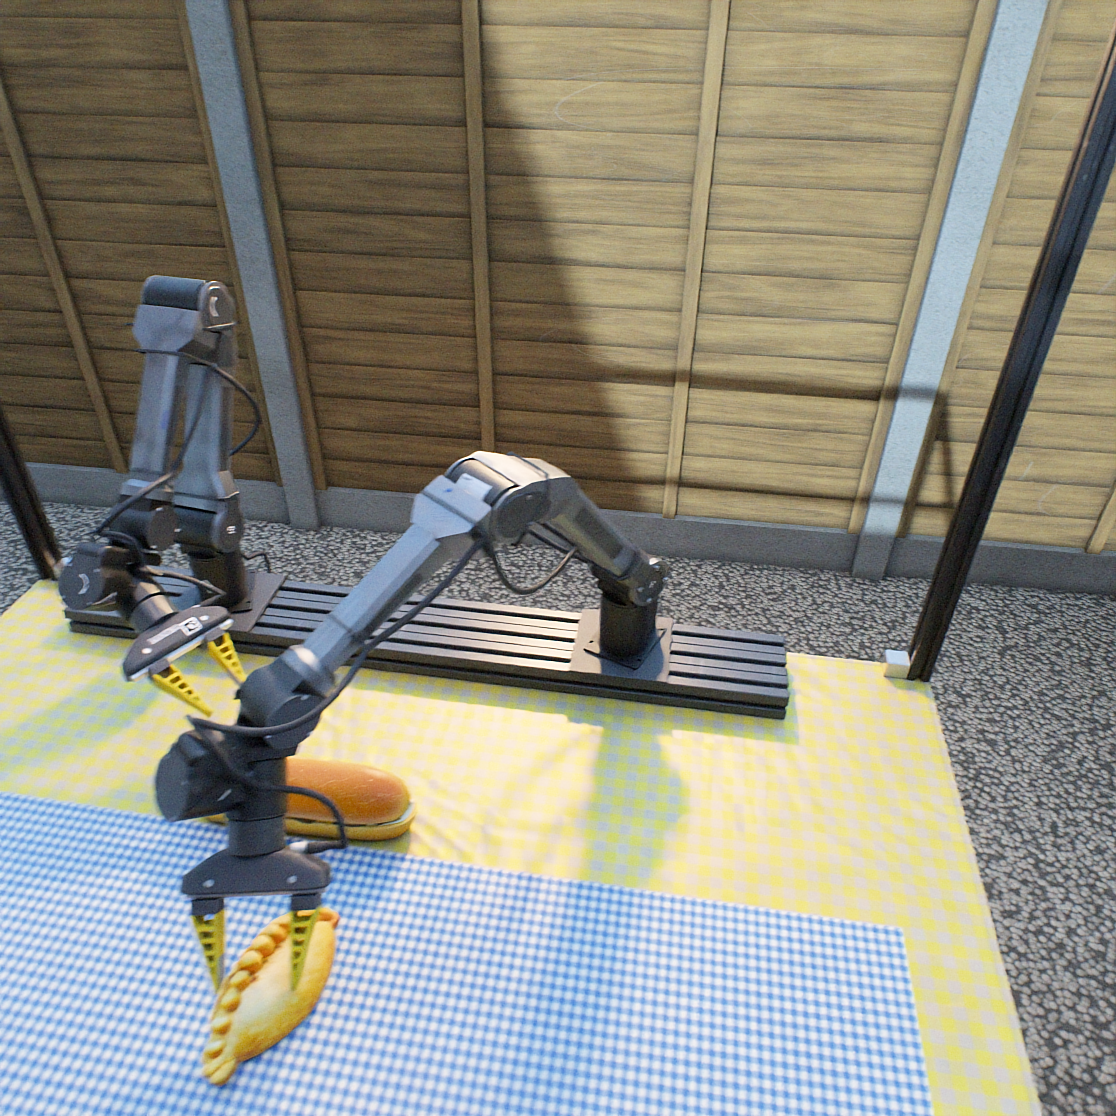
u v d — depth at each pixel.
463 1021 0.789
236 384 1.086
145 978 0.817
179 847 0.935
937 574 1.075
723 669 1.113
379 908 0.879
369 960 0.835
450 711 1.104
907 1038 0.779
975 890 0.903
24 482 1.231
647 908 0.882
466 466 0.839
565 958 0.838
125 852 0.929
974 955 0.845
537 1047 0.771
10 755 1.037
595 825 0.965
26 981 0.813
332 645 0.767
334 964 0.831
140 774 1.016
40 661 1.171
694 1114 0.728
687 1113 0.728
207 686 1.136
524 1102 0.734
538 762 1.038
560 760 1.040
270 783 0.772
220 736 0.745
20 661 1.170
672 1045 0.773
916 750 1.058
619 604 1.069
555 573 1.002
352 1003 0.801
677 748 1.057
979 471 0.966
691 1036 0.780
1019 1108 0.733
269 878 0.765
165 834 0.948
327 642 0.771
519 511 0.819
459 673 1.141
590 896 0.893
